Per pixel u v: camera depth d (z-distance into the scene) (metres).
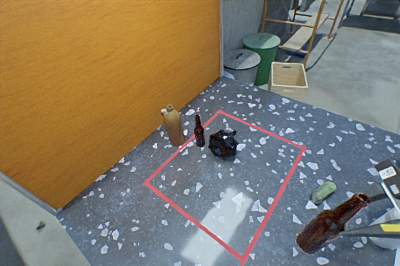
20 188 0.838
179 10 1.142
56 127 0.872
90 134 1.014
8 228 1.870
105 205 1.043
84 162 1.051
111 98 1.027
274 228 0.901
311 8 5.107
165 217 0.975
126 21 0.928
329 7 5.048
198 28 1.323
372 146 1.151
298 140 1.225
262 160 1.150
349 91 2.789
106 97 1.002
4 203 2.050
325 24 4.373
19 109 0.745
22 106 0.749
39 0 0.671
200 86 1.608
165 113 1.124
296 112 1.392
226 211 0.971
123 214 1.002
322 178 1.044
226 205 0.991
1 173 0.766
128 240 0.917
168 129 1.167
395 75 2.947
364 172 1.047
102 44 0.885
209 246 0.873
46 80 0.775
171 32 1.160
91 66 0.886
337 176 1.044
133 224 0.965
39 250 1.717
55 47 0.756
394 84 2.811
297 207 0.955
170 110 1.104
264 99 1.514
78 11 0.767
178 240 0.900
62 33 0.756
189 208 0.996
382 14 4.475
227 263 0.825
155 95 1.261
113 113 1.072
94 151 1.072
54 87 0.806
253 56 2.439
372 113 2.472
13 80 0.700
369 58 3.313
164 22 1.095
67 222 0.998
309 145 1.193
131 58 1.025
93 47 0.861
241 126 1.345
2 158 0.765
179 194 1.051
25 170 0.844
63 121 0.885
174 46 1.222
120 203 1.043
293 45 2.994
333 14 4.717
